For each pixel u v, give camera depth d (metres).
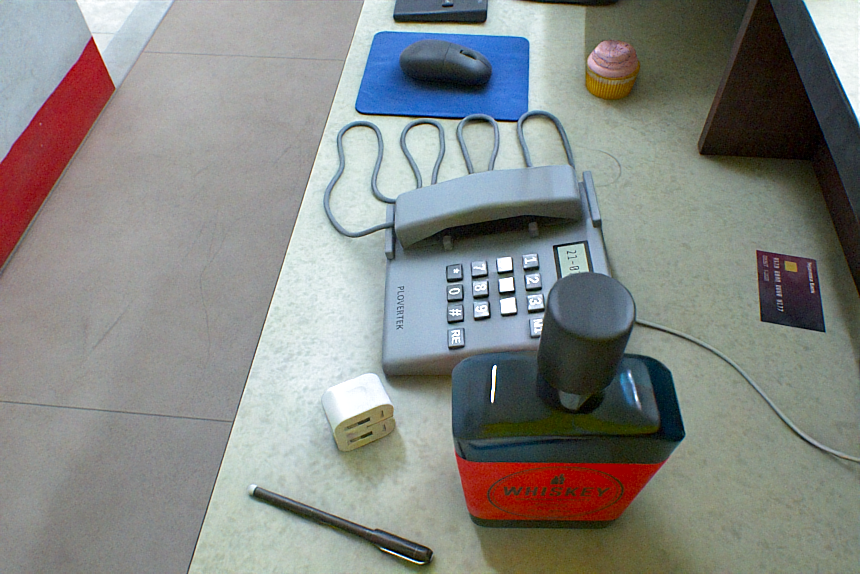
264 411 0.552
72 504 1.289
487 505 0.454
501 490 0.434
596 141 0.752
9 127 1.654
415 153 0.744
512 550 0.481
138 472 1.327
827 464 0.516
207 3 2.411
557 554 0.478
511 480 0.421
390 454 0.527
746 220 0.674
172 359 1.487
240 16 2.354
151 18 2.356
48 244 1.705
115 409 1.413
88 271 1.648
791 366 0.570
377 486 0.511
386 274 0.615
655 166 0.725
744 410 0.545
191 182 1.837
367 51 0.867
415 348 0.554
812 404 0.547
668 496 0.503
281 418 0.548
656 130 0.762
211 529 0.493
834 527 0.486
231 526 0.494
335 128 0.773
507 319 0.551
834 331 0.591
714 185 0.705
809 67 0.455
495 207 0.580
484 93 0.802
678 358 0.576
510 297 0.564
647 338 0.589
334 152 0.747
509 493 0.437
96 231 1.730
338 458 0.526
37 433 1.382
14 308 1.581
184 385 1.446
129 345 1.512
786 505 0.497
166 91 2.093
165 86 2.109
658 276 0.632
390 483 0.513
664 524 0.490
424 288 0.590
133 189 1.824
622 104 0.791
